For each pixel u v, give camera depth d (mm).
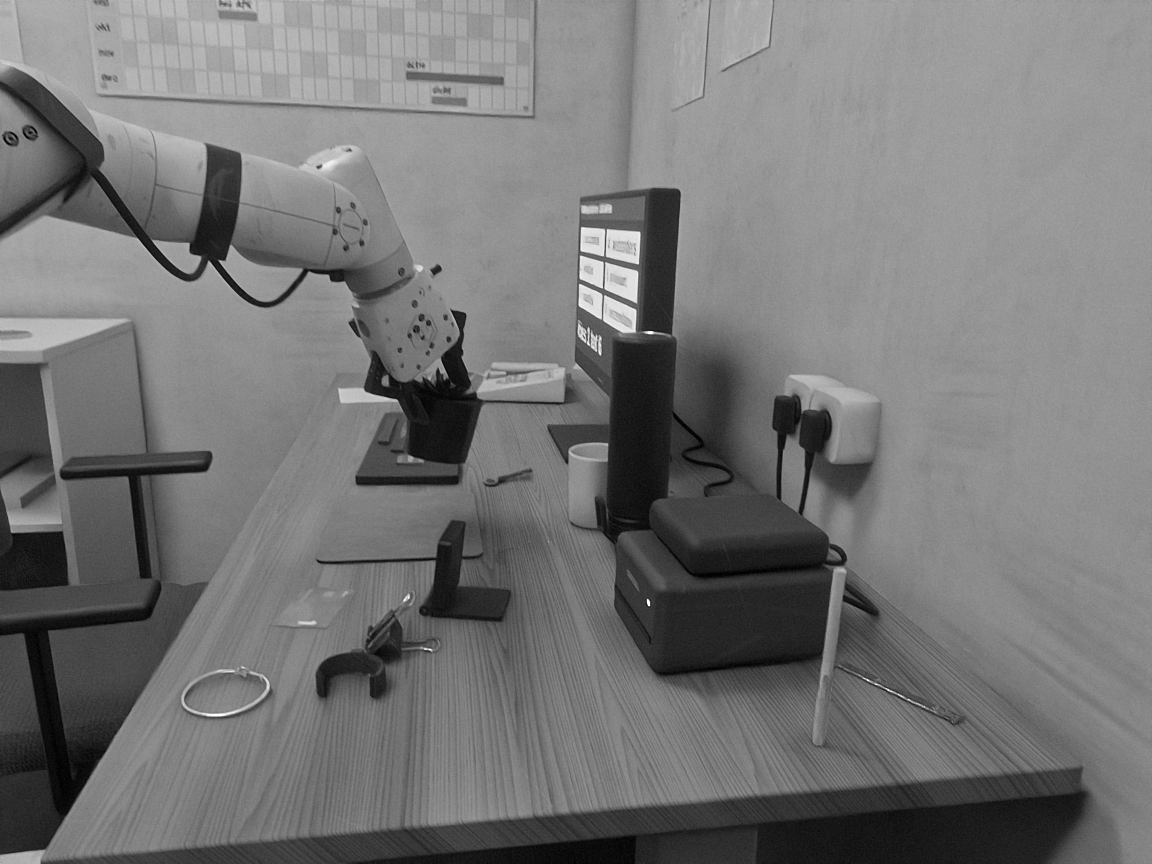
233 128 1903
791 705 671
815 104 1058
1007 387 711
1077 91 629
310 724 626
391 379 921
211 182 627
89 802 537
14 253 1899
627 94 2024
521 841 542
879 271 912
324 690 657
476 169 2013
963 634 775
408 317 874
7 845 1461
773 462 1205
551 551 967
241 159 646
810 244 1078
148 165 607
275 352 2052
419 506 1092
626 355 883
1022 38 687
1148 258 569
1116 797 602
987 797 598
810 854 1102
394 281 839
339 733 617
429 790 558
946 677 720
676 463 1337
